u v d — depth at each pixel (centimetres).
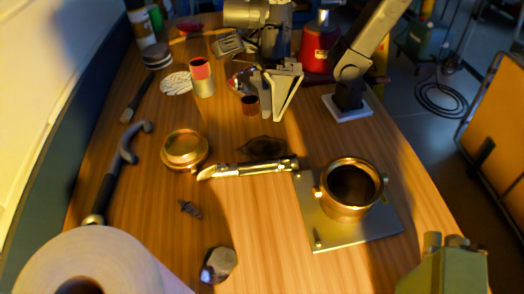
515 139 113.8
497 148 127.3
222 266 36.0
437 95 201.8
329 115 58.3
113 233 17.4
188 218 43.3
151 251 39.3
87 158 53.6
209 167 50.4
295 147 52.6
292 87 41.9
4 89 34.0
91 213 41.8
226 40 41.9
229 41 42.2
